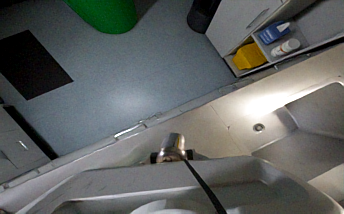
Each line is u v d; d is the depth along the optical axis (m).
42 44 1.053
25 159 0.864
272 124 0.524
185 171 0.087
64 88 1.081
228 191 0.066
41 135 1.075
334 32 0.635
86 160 0.263
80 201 0.065
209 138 0.288
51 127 1.081
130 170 0.093
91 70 1.097
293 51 0.743
